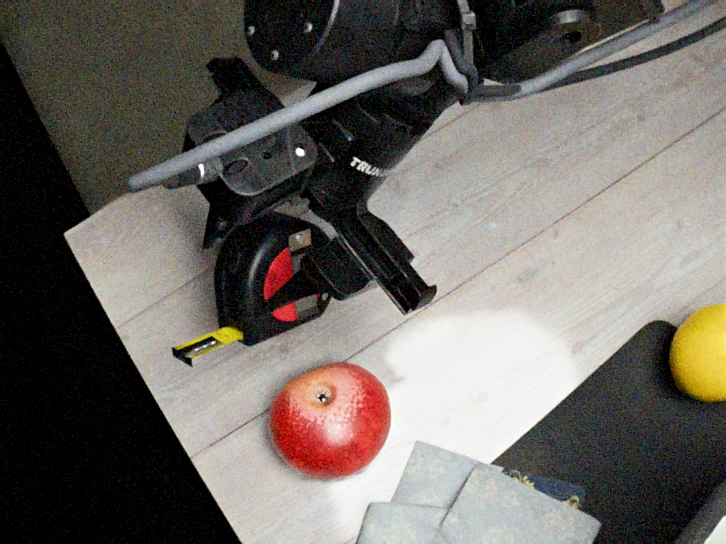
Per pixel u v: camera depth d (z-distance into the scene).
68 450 0.502
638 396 0.599
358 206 0.476
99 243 0.635
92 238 0.636
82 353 0.725
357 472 0.593
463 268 0.627
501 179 0.643
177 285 0.627
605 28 0.389
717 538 0.502
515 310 0.619
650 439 0.591
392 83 0.404
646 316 0.616
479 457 0.594
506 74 0.401
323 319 0.619
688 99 0.658
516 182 0.642
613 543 0.574
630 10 0.377
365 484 0.591
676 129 0.652
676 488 0.582
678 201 0.637
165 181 0.366
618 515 0.579
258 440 0.599
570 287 0.622
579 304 0.619
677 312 0.616
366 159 0.449
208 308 0.622
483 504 0.570
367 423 0.555
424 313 0.619
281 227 0.536
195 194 0.643
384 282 0.475
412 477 0.586
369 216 0.481
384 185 0.643
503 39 0.383
